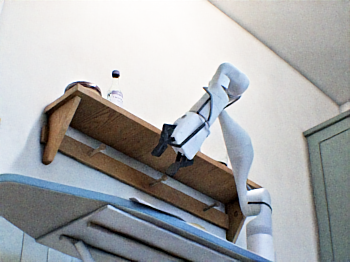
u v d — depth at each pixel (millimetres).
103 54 2521
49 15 2382
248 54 3417
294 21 3428
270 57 3605
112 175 2265
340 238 3057
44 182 1504
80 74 2376
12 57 2159
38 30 2306
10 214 1623
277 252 2860
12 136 2026
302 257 3004
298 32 3504
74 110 2076
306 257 3032
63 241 1734
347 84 3887
